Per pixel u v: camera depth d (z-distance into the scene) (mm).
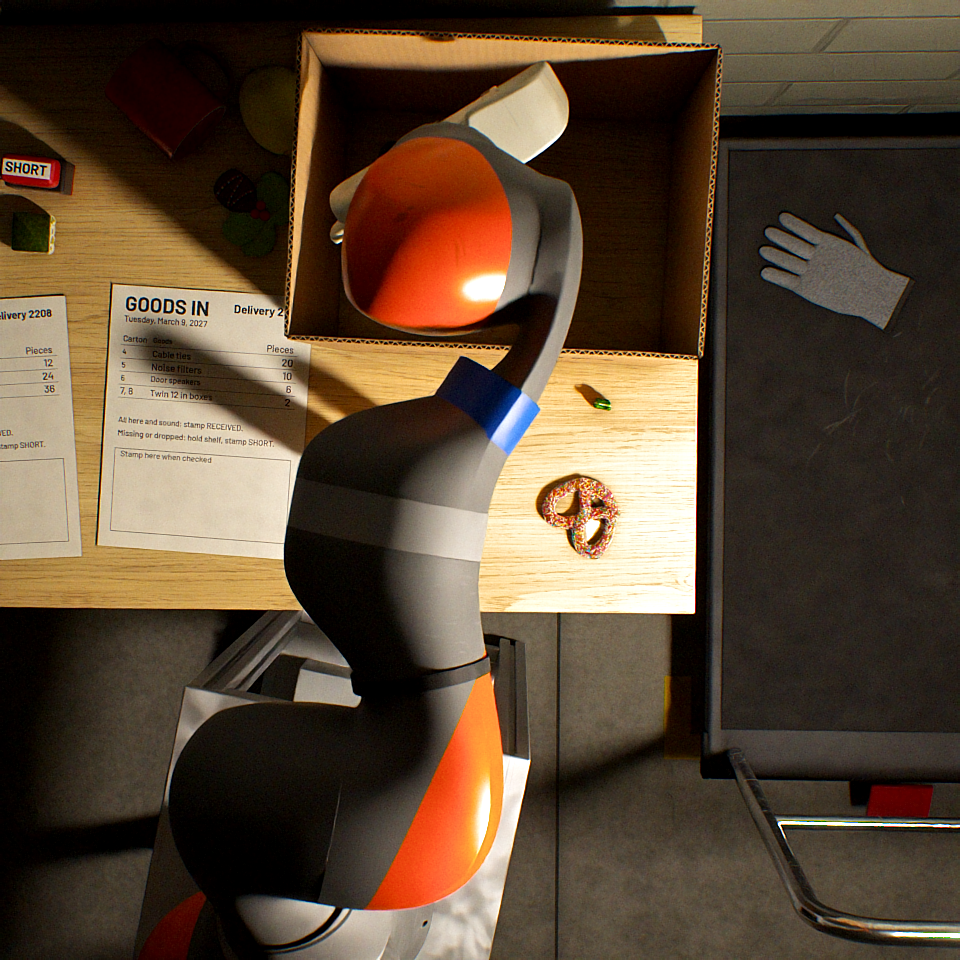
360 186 1192
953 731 2584
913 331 2550
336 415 1916
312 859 1189
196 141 1890
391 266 1163
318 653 2696
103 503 1940
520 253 1188
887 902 2805
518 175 1198
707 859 2822
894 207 2540
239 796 1188
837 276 2539
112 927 2903
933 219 2537
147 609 2863
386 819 1187
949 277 2541
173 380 1926
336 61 1602
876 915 2808
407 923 1862
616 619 2807
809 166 2546
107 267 1924
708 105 1504
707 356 2769
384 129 1892
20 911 2913
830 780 2608
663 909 2833
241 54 1898
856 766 2600
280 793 1184
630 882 2834
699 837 2821
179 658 2865
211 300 1916
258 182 1898
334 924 1327
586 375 1893
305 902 1304
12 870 2909
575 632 2814
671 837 2824
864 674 2588
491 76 1635
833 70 2250
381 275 1168
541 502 1906
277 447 1922
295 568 1216
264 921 1295
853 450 2568
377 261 1165
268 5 1866
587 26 1869
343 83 1721
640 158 1874
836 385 2563
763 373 2570
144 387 1928
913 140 2535
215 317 1917
